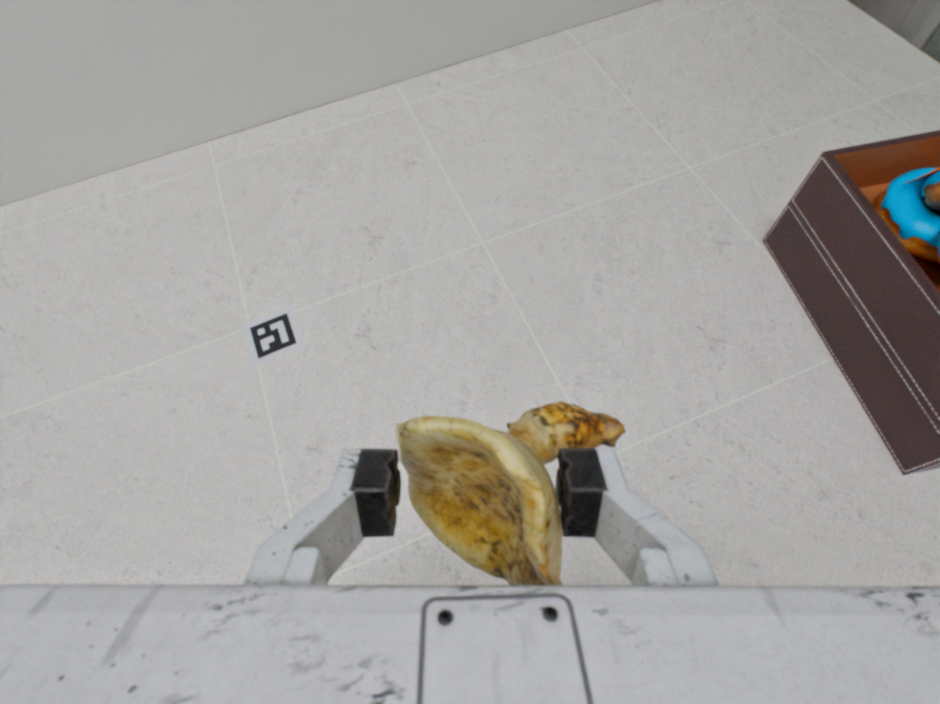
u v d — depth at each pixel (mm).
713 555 405
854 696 76
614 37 739
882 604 88
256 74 642
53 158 632
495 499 140
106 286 579
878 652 81
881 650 82
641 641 83
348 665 81
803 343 488
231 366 518
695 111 653
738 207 573
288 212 615
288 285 562
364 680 79
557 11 727
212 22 578
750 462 438
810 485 426
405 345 516
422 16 661
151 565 430
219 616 88
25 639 85
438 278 553
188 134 671
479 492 143
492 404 479
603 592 91
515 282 544
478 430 116
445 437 122
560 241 567
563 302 528
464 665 81
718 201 579
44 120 594
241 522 442
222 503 452
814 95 652
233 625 86
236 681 79
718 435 451
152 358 529
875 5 1094
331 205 616
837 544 403
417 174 632
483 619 87
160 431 489
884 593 91
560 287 537
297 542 110
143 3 540
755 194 580
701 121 643
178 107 638
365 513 128
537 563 120
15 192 647
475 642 83
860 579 391
